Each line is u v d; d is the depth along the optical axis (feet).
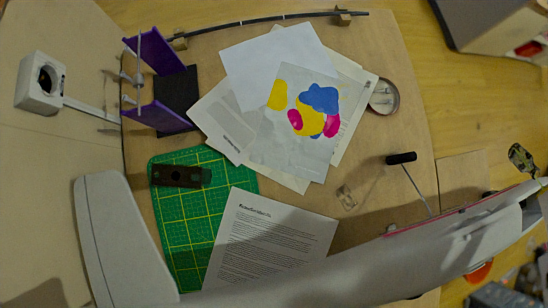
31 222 0.661
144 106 0.988
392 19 1.570
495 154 4.172
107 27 1.359
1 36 0.453
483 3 2.698
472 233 0.801
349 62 1.545
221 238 1.491
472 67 4.256
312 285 0.826
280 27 1.558
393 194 1.515
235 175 1.509
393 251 0.851
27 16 0.583
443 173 1.523
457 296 4.035
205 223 1.497
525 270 3.781
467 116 4.203
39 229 0.700
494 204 0.895
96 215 0.859
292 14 1.473
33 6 0.604
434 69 4.240
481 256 0.787
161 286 0.851
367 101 1.496
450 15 3.775
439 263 0.783
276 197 1.513
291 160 1.517
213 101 1.529
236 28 1.559
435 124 4.191
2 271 0.433
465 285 4.046
